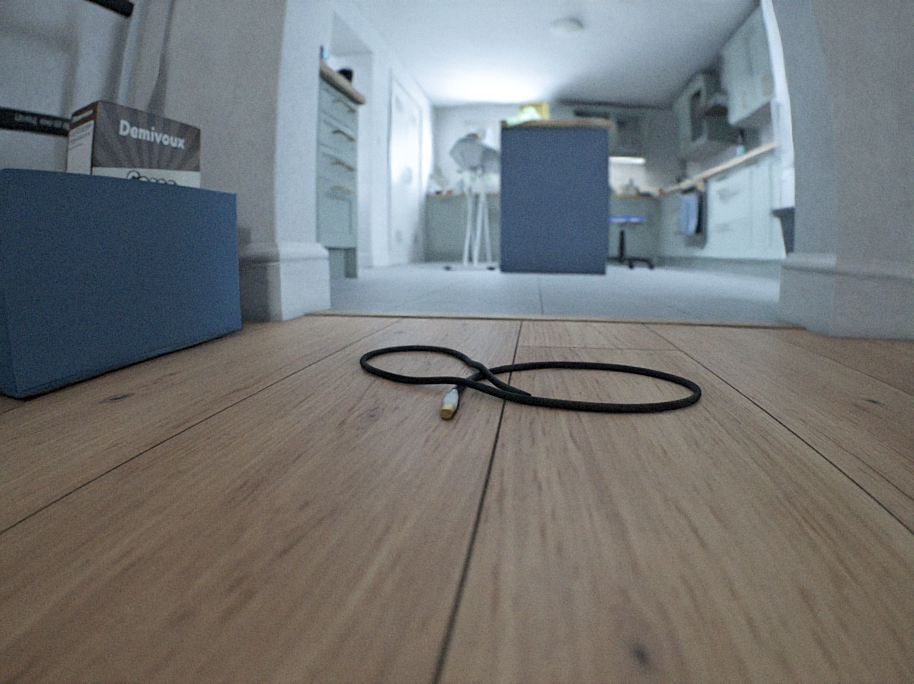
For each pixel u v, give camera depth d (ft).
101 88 2.024
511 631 0.369
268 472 0.680
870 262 1.769
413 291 4.228
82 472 0.590
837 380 1.118
